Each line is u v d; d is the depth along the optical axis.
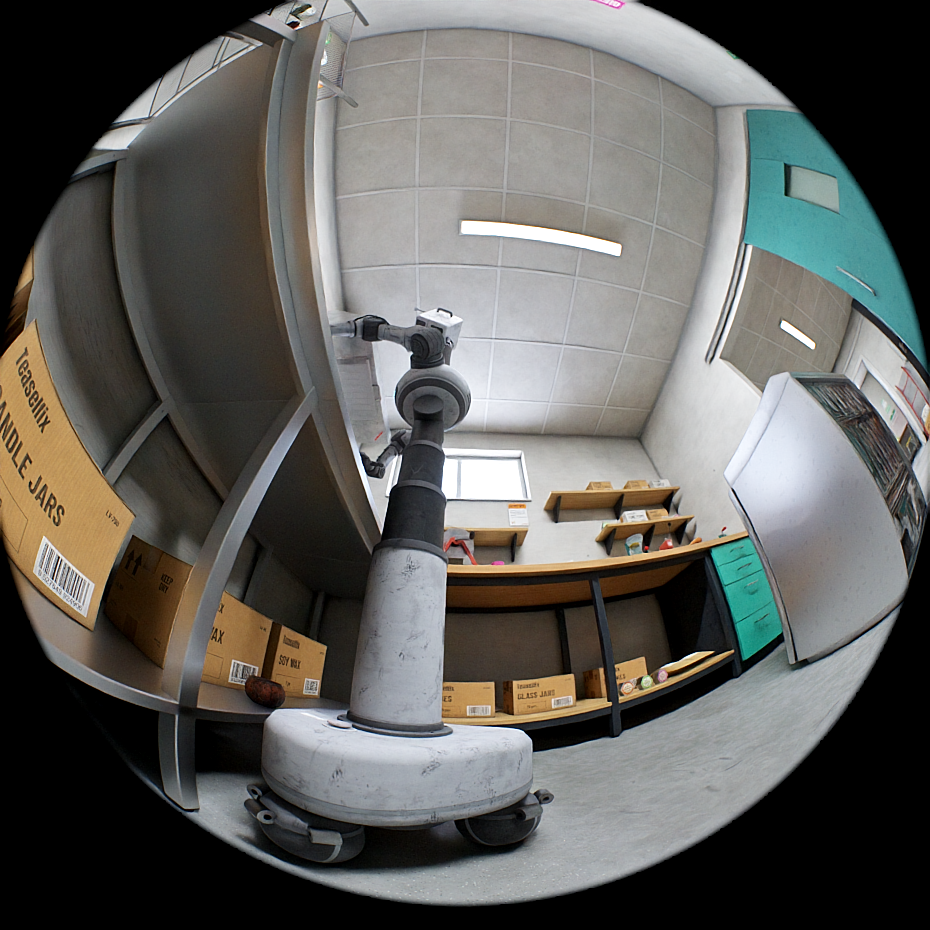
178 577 0.305
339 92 0.401
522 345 2.322
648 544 1.924
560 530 2.119
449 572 1.218
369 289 2.000
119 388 0.397
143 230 0.251
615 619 1.549
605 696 0.946
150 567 0.293
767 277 1.489
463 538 1.560
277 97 0.158
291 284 0.436
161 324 0.435
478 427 2.917
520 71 0.778
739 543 1.230
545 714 0.787
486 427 2.916
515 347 2.336
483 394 2.656
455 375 0.896
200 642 0.197
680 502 2.167
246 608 0.462
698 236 1.477
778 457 0.597
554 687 0.952
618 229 1.602
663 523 1.909
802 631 0.296
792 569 0.454
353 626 1.511
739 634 0.800
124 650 0.115
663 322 2.067
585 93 0.844
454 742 0.233
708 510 1.781
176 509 0.642
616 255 1.722
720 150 0.791
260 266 0.402
